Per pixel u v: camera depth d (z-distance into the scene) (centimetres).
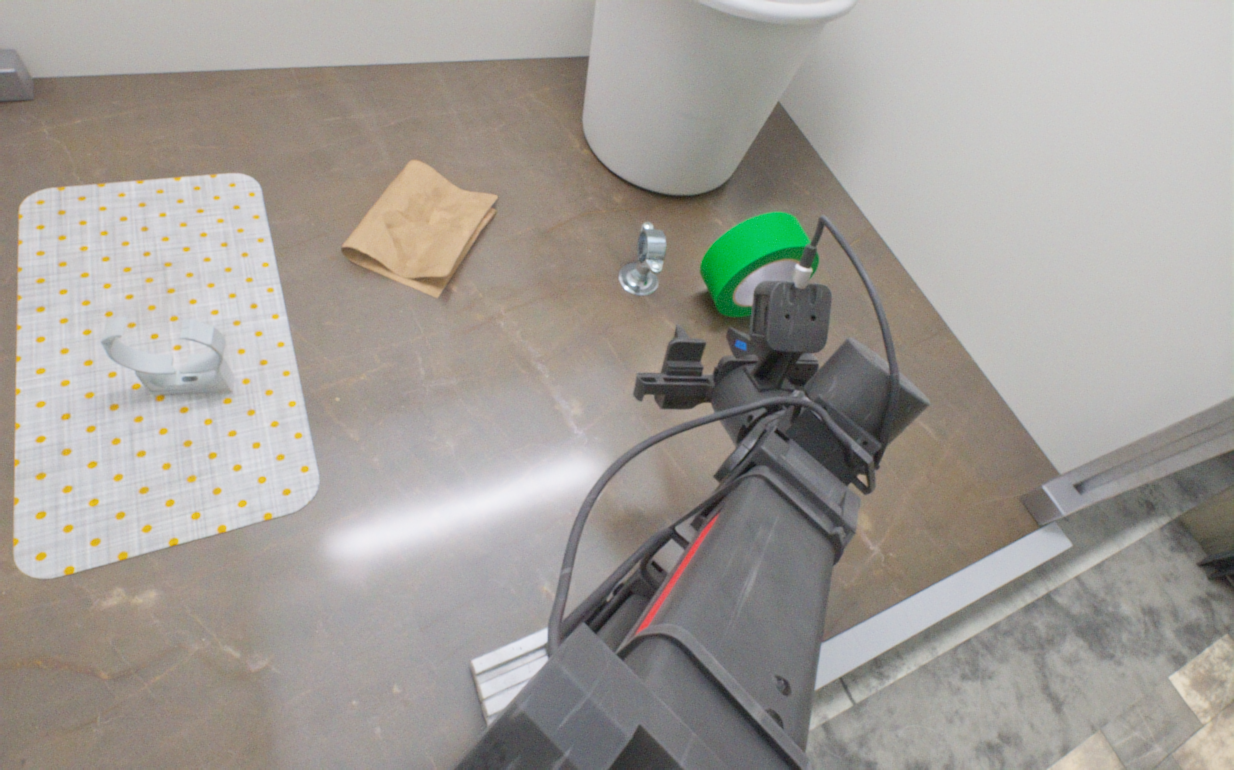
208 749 43.1
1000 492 70.5
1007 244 73.1
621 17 65.7
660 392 46.8
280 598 48.7
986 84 70.9
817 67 92.0
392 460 56.3
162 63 72.6
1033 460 74.1
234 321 59.4
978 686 149.1
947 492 68.8
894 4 78.7
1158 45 56.6
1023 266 72.1
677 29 62.4
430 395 60.4
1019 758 142.6
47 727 41.7
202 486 51.4
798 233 66.6
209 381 54.6
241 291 61.2
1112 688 157.0
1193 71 54.9
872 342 77.9
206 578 48.3
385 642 48.9
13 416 50.9
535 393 63.2
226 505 51.1
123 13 67.0
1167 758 150.9
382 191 72.0
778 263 73.5
